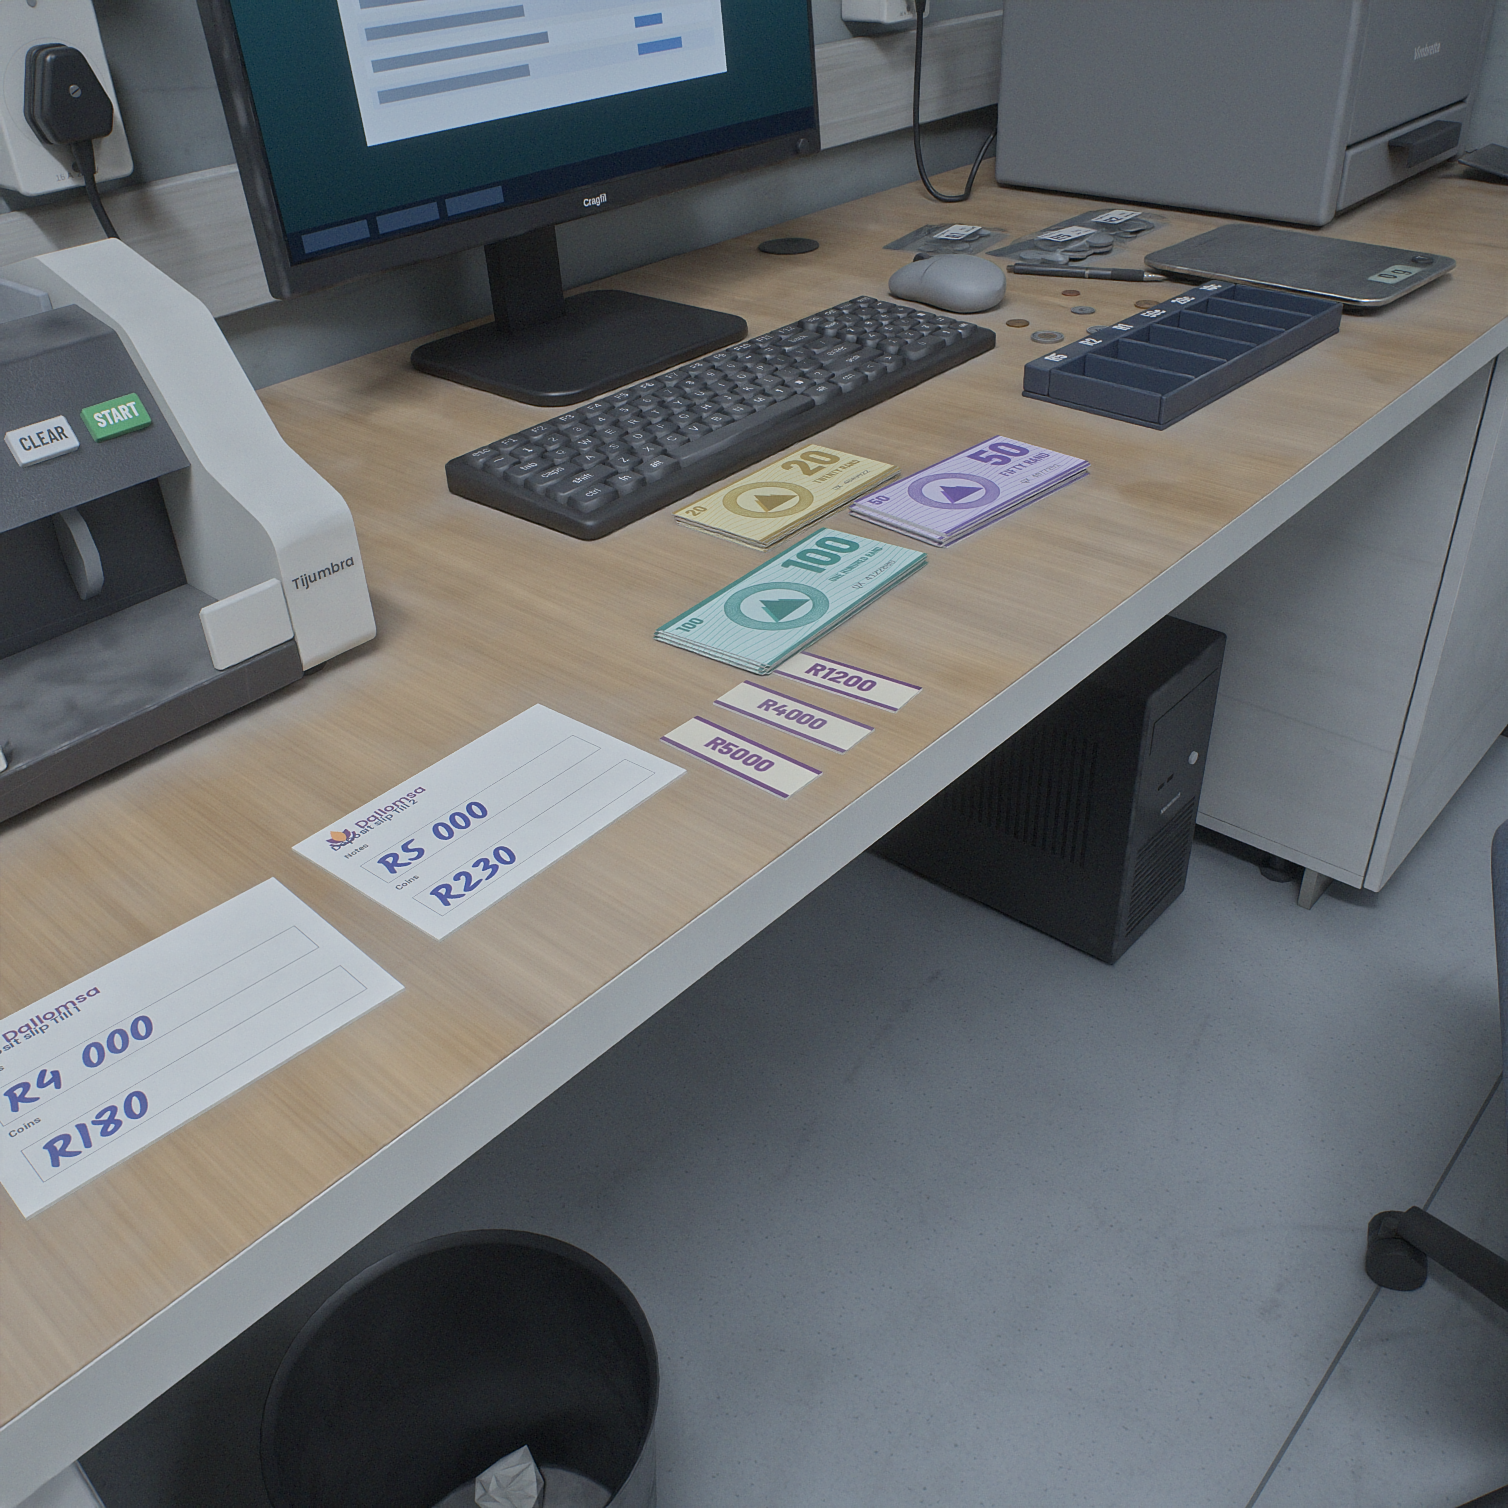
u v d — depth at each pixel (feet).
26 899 1.829
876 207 4.901
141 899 1.819
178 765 2.084
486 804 1.957
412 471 3.019
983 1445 3.640
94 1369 1.258
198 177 3.227
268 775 2.051
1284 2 4.127
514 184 3.213
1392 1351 3.801
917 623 2.349
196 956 1.713
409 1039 1.585
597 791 1.972
